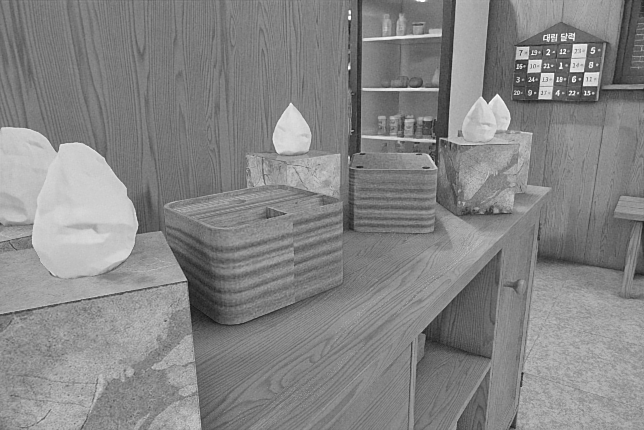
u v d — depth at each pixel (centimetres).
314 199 70.4
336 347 54.1
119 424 34.8
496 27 275.6
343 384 47.6
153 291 33.5
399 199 91.9
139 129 98.1
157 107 100.8
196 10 105.3
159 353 34.8
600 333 203.7
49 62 82.0
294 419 42.8
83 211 33.9
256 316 60.6
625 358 185.6
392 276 73.2
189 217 60.3
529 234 126.3
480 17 261.9
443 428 85.9
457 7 232.9
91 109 89.2
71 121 86.5
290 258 62.4
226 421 42.7
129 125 96.1
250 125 124.4
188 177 110.3
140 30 95.0
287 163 83.5
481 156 101.5
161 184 104.5
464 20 243.0
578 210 273.4
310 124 145.7
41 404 32.1
